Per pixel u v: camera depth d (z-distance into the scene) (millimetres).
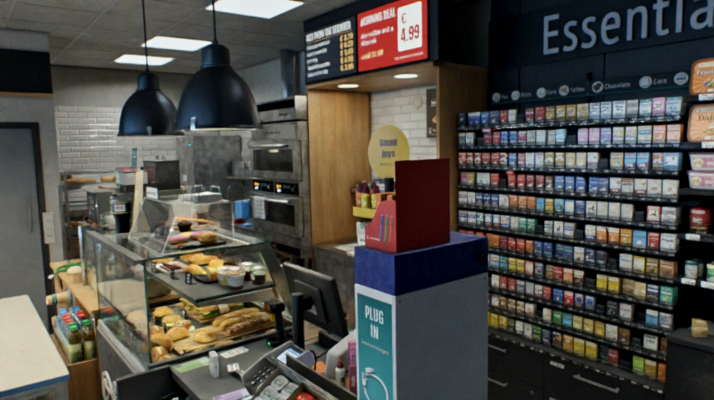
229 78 2620
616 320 2808
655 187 2603
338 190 4938
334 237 4947
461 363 1101
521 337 3308
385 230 1002
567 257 3015
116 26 4634
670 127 2526
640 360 2731
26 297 3756
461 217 3629
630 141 2681
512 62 3613
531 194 3601
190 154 7107
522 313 3292
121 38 5139
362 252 1036
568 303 3033
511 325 3367
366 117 5086
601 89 3136
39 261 4891
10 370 2508
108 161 7078
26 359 2636
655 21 2868
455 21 4175
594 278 3126
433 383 1051
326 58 4338
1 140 4644
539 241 3160
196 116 2548
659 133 2568
